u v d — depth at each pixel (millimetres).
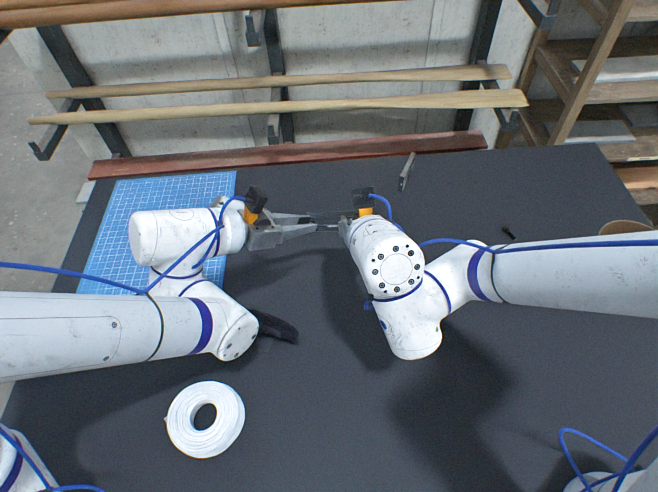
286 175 1468
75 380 1045
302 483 886
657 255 401
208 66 1939
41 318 427
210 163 2088
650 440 427
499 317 1101
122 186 1468
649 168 2226
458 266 716
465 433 932
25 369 418
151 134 2239
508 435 925
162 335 573
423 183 1415
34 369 428
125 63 1906
